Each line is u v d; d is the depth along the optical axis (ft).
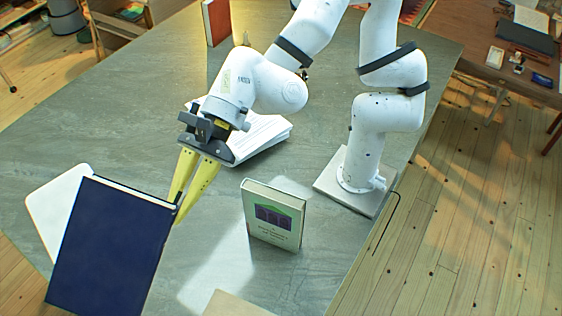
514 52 5.658
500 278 5.647
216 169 1.905
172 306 2.759
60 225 3.198
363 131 2.807
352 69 4.736
